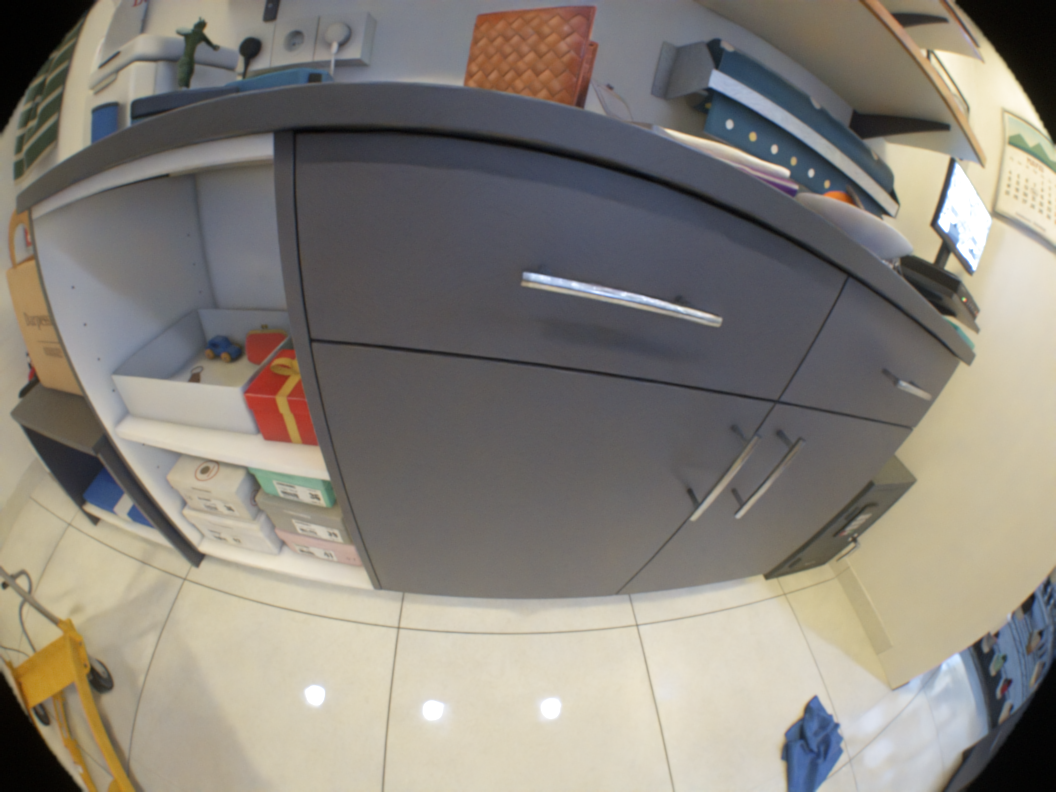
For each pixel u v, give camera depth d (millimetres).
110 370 315
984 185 315
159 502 435
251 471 460
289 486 485
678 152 182
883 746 344
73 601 314
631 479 426
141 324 373
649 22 345
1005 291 344
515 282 259
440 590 624
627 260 252
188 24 202
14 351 322
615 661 653
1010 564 262
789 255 247
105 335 296
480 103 161
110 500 491
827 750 391
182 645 424
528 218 229
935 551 541
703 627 737
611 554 562
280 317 558
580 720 535
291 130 167
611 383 327
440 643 631
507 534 489
